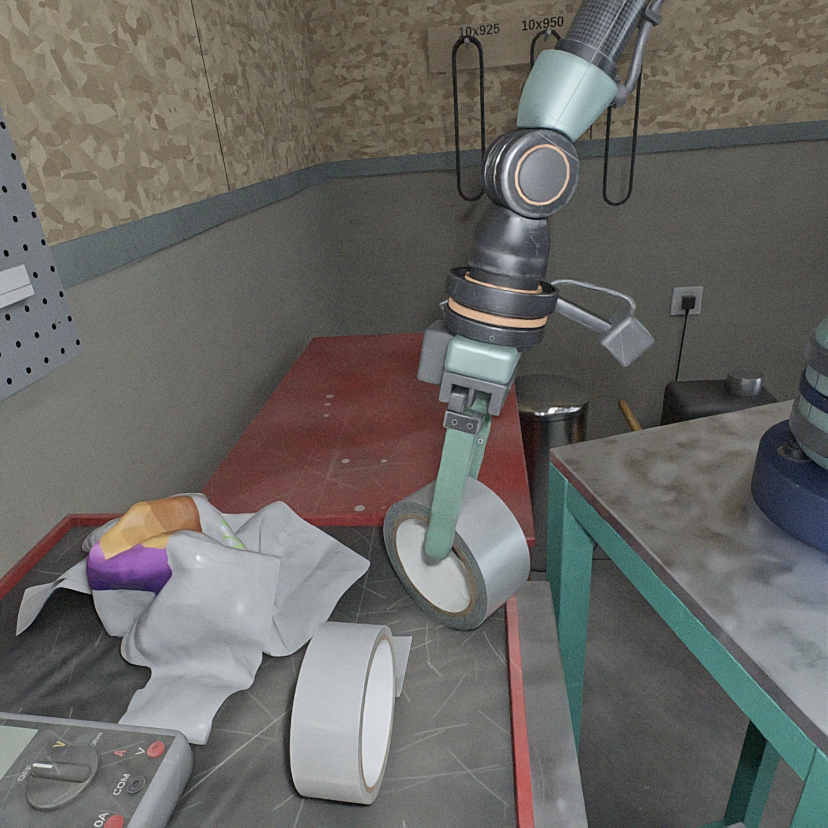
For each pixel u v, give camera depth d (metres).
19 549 0.562
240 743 0.382
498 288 0.345
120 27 0.744
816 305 1.753
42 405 0.596
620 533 0.515
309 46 1.587
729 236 1.693
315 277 1.588
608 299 1.810
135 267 0.763
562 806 0.362
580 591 0.681
